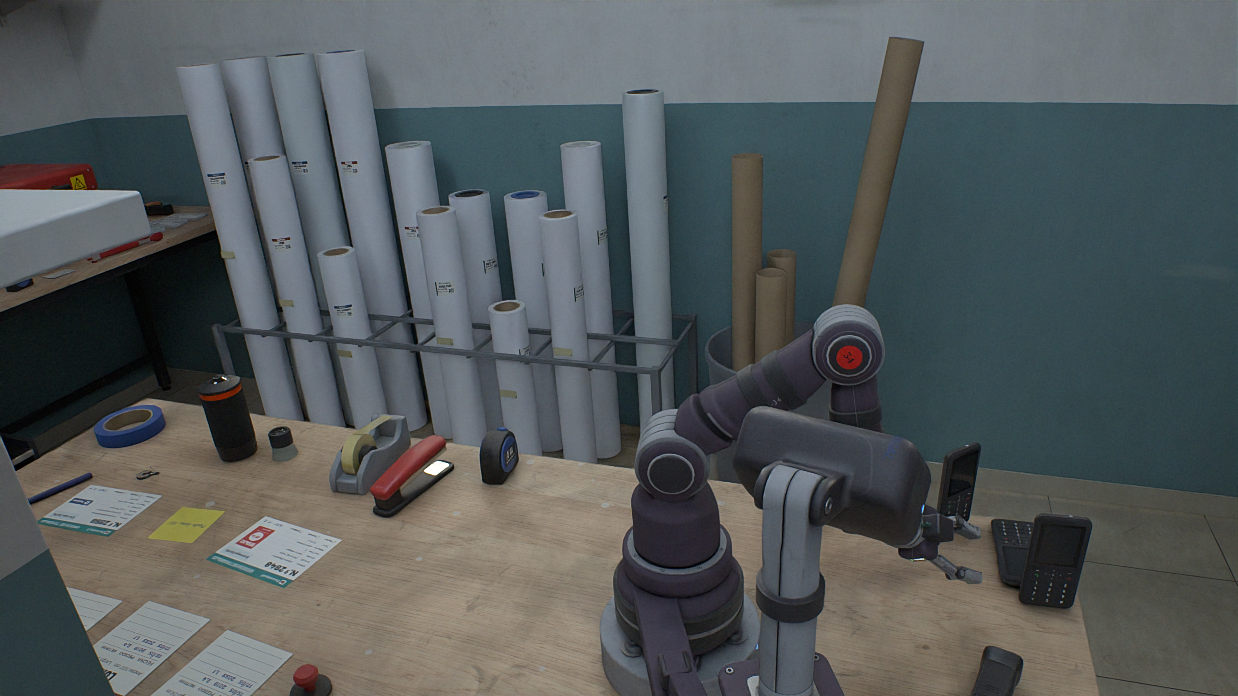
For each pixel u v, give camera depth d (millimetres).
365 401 2792
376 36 2651
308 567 1029
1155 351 2245
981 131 2169
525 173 2677
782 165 2387
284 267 2659
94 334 3335
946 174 2244
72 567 1050
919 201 2299
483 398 2857
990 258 2297
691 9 2290
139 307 3456
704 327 2691
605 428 2749
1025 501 2508
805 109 2300
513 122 2616
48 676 530
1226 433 2268
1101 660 1902
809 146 2339
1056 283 2263
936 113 2189
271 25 2766
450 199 2580
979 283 2336
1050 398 2402
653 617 739
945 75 2142
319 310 2805
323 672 862
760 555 1004
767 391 695
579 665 854
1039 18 2014
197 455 1310
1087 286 2238
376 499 1126
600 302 2565
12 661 505
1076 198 2156
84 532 1123
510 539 1063
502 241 2814
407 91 2697
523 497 1151
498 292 2726
